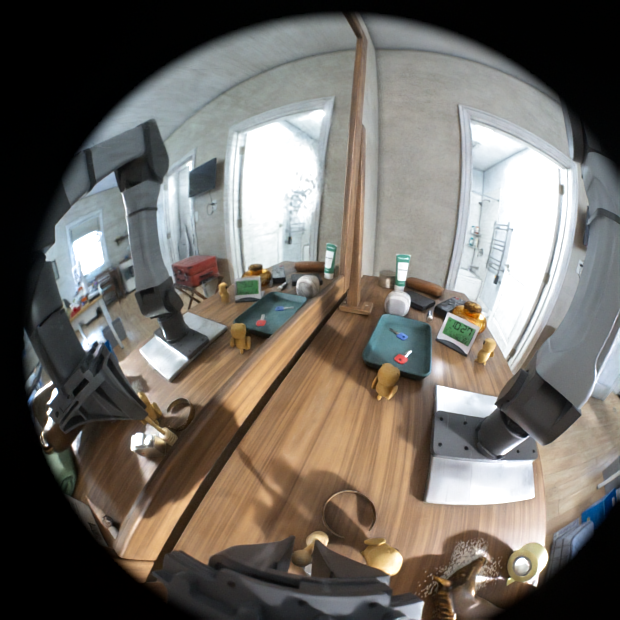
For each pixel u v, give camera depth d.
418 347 0.366
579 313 0.051
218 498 0.123
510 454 0.140
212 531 0.083
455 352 0.356
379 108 0.514
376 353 0.351
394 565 0.054
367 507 0.138
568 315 0.071
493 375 0.291
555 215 0.497
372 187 0.747
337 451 0.199
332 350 0.364
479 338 0.400
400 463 0.181
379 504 0.140
